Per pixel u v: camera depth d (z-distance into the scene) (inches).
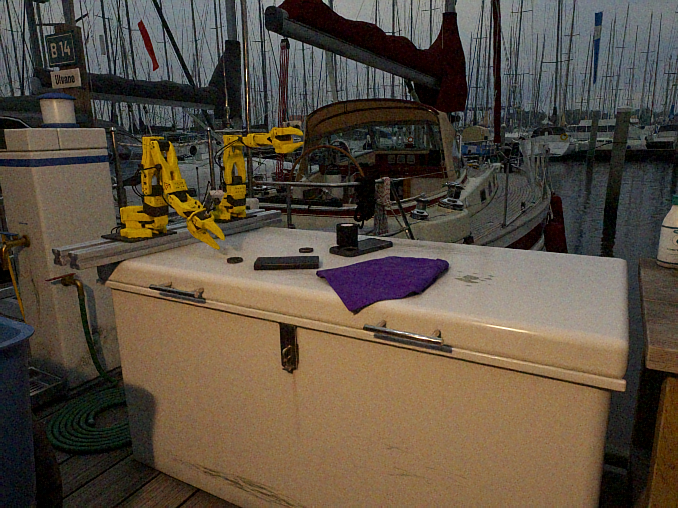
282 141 49.75
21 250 67.45
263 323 41.22
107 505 48.75
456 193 168.82
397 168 258.07
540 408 31.17
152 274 45.94
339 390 38.79
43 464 39.13
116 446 57.32
